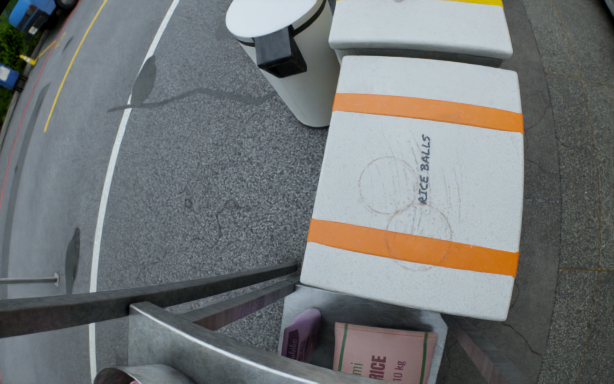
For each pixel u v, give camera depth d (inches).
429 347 24.96
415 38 16.52
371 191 16.47
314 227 17.04
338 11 18.95
